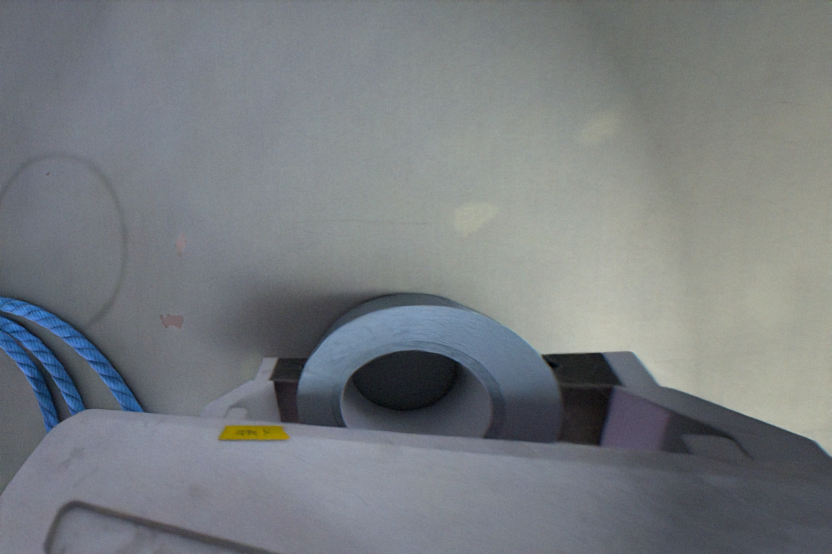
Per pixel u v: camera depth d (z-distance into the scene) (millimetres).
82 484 108
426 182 135
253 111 159
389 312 106
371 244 146
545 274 123
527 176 122
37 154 222
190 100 172
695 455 65
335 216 151
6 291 256
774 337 103
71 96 203
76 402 230
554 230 121
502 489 70
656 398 83
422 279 140
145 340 206
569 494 65
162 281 195
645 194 110
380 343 109
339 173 148
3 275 254
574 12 111
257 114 159
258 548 76
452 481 74
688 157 105
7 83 224
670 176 107
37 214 230
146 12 175
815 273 98
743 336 106
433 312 101
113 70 188
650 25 105
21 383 264
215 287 181
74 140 207
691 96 103
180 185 181
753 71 98
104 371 213
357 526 73
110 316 215
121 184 197
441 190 133
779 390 104
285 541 75
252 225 167
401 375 149
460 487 72
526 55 117
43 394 244
